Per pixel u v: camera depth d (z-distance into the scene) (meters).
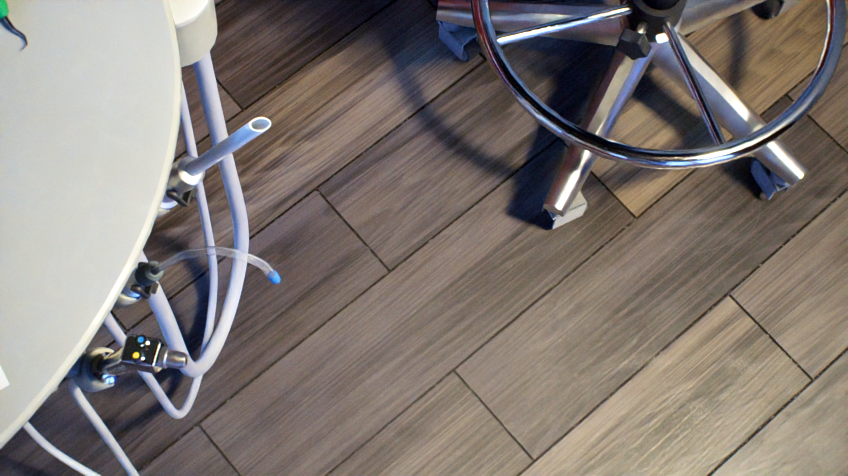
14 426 0.885
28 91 0.972
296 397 1.760
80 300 0.917
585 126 1.786
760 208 1.877
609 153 1.674
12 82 0.975
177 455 1.728
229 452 1.732
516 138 1.904
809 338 1.811
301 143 1.891
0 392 0.893
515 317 1.810
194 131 1.893
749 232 1.863
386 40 1.954
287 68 1.933
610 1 1.989
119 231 0.936
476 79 1.936
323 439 1.742
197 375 1.631
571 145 1.791
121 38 0.990
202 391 1.759
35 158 0.954
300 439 1.741
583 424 1.759
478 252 1.841
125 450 1.729
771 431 1.763
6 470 1.715
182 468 1.723
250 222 1.846
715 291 1.831
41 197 0.943
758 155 1.807
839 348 1.807
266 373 1.771
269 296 1.809
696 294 1.828
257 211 1.852
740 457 1.750
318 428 1.746
